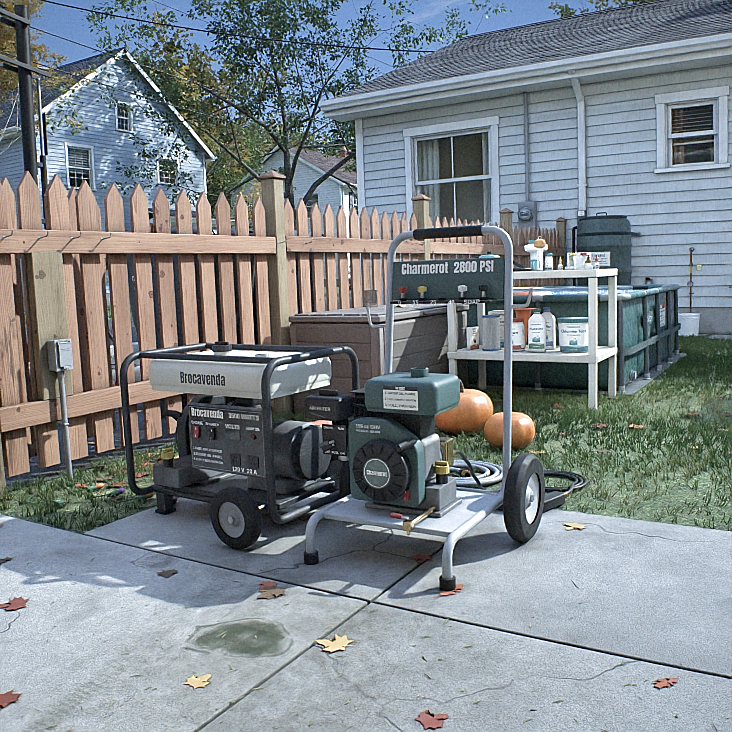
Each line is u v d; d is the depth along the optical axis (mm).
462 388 3562
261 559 2046
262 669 1460
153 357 2394
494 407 4214
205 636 1605
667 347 5762
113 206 3160
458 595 1772
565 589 1779
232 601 1782
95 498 2654
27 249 2773
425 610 1699
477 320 4950
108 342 3552
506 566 1935
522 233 7490
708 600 1679
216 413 2188
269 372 2059
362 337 3867
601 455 2997
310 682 1409
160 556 2090
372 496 1972
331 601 1765
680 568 1868
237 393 2206
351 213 4773
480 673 1418
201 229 3620
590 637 1538
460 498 2121
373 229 5005
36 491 2783
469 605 1716
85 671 1467
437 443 2046
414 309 4192
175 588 1867
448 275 2227
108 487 2833
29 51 4857
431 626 1620
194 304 3595
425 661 1472
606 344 4521
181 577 1936
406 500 1950
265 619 1681
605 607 1673
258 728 1265
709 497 2440
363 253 4905
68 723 1288
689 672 1381
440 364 4446
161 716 1306
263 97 25429
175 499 2581
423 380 1917
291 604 1756
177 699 1361
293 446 2257
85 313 3063
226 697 1364
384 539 2170
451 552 1797
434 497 1971
